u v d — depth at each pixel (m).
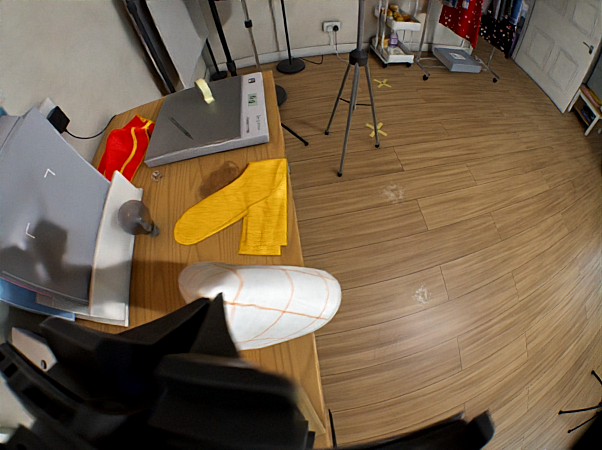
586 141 1.136
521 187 1.086
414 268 0.995
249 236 0.398
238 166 0.485
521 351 0.611
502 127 1.359
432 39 1.857
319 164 1.368
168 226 0.432
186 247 0.405
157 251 0.406
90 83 0.582
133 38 0.826
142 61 0.921
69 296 0.235
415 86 1.666
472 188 1.151
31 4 0.236
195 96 0.587
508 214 1.023
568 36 0.819
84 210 0.313
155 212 0.453
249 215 0.418
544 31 1.158
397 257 1.037
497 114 1.434
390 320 0.893
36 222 0.207
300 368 0.283
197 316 0.088
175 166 0.510
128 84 0.816
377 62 1.887
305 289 0.166
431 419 0.585
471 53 1.972
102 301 0.288
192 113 0.548
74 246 0.275
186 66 1.116
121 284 0.348
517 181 1.114
